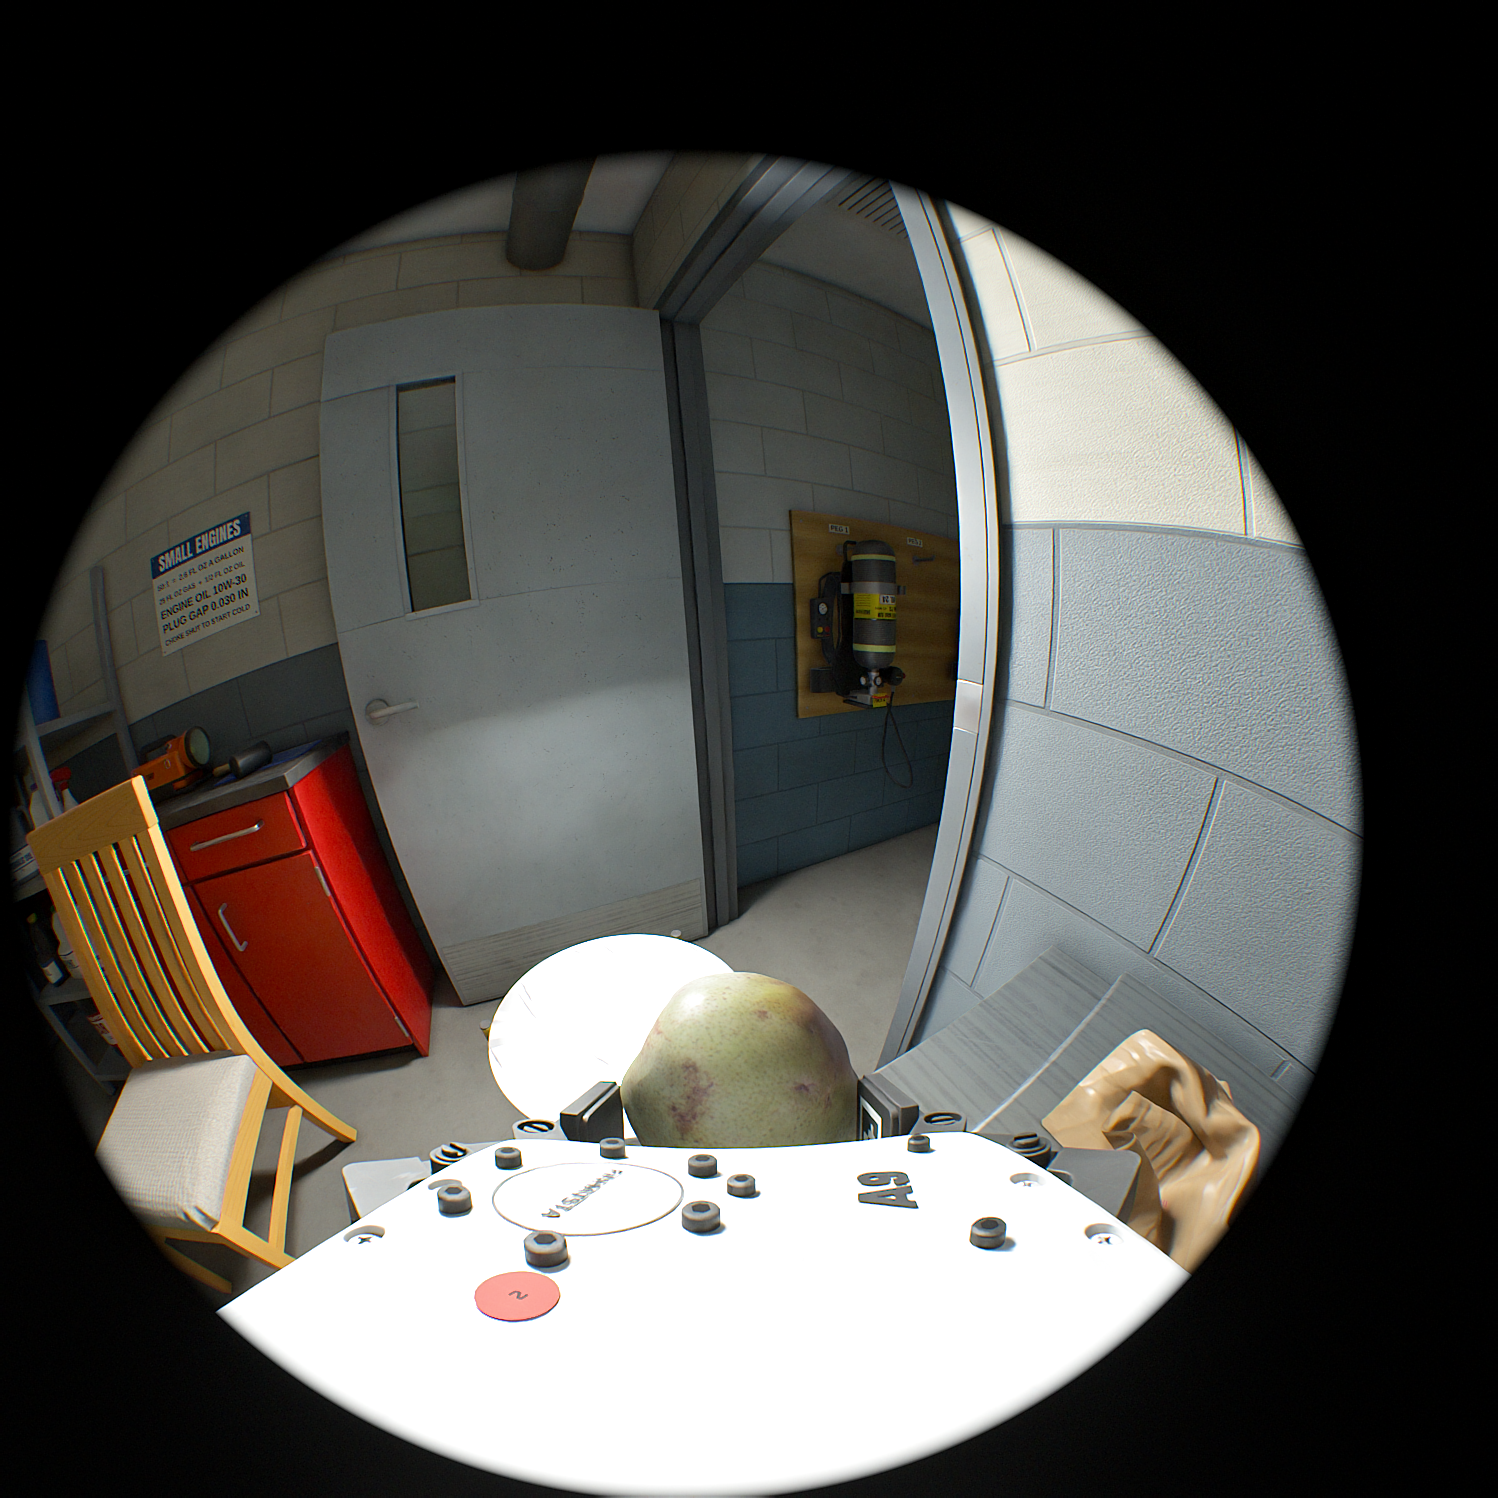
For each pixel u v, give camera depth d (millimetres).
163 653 756
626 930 1506
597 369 801
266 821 760
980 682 451
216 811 680
